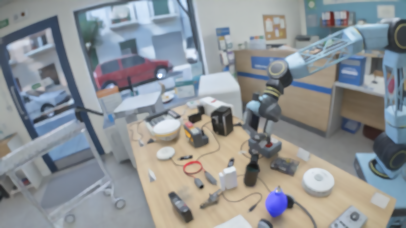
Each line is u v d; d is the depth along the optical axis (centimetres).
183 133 99.6
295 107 221.9
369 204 35.3
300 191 48.8
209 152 78.8
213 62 293.9
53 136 115.6
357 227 29.9
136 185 181.3
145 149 90.3
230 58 280.0
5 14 128.0
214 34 278.1
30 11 145.5
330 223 35.7
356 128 188.8
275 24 329.2
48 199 166.3
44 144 103.9
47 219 103.2
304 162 59.9
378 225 28.7
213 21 269.6
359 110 165.1
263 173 60.3
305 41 344.0
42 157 206.8
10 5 127.6
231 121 88.3
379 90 120.9
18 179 93.1
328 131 186.6
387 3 175.2
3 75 150.6
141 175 71.1
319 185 44.7
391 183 46.8
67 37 182.5
